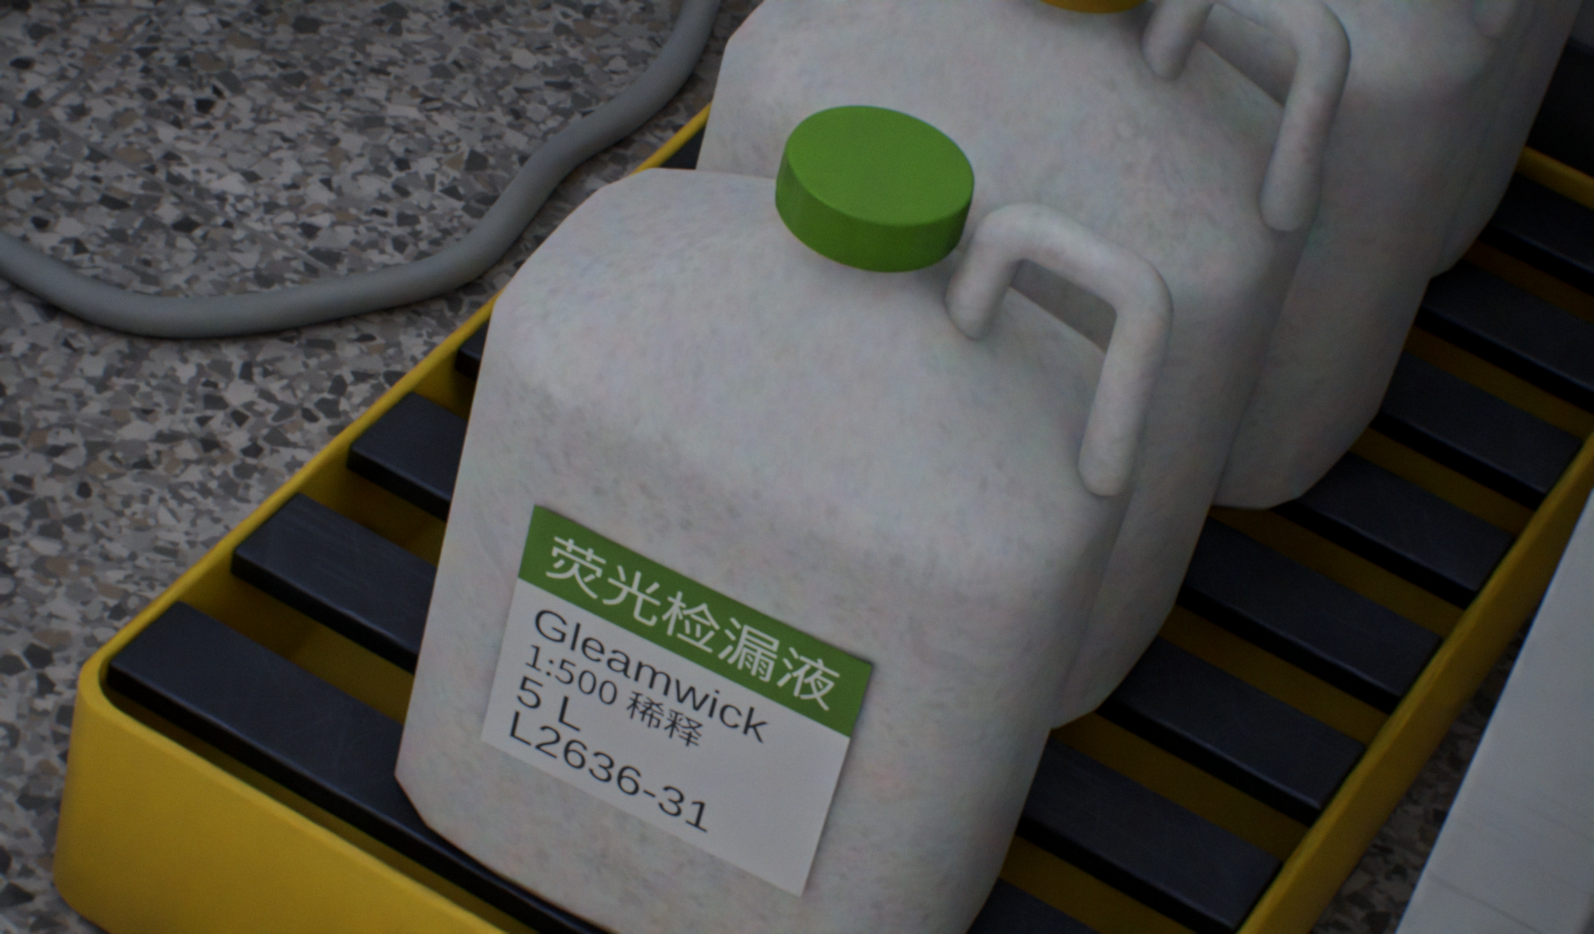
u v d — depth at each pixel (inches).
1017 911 56.00
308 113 71.63
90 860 57.10
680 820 52.32
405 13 74.17
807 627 49.75
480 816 53.93
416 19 74.10
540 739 52.59
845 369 48.99
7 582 62.33
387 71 72.88
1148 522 56.04
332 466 59.91
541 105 73.03
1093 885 61.84
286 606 60.95
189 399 65.94
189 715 55.83
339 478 60.37
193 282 67.94
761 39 54.90
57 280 66.50
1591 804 39.74
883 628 49.37
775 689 50.45
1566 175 70.62
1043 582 49.18
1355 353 60.93
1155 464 55.13
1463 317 67.17
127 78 71.36
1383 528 63.08
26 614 61.94
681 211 50.72
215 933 56.60
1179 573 59.16
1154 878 56.93
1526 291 67.99
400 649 57.44
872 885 52.01
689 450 49.17
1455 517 63.58
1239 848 57.65
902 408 48.88
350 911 55.01
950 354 49.15
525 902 54.52
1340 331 60.27
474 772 53.60
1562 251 68.96
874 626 49.39
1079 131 53.41
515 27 74.49
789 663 50.13
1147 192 53.34
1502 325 67.22
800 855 51.77
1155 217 53.30
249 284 68.17
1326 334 60.17
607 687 51.61
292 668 56.64
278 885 55.45
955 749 50.58
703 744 51.45
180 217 69.04
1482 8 58.18
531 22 74.69
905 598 49.01
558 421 49.76
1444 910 41.26
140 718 58.09
